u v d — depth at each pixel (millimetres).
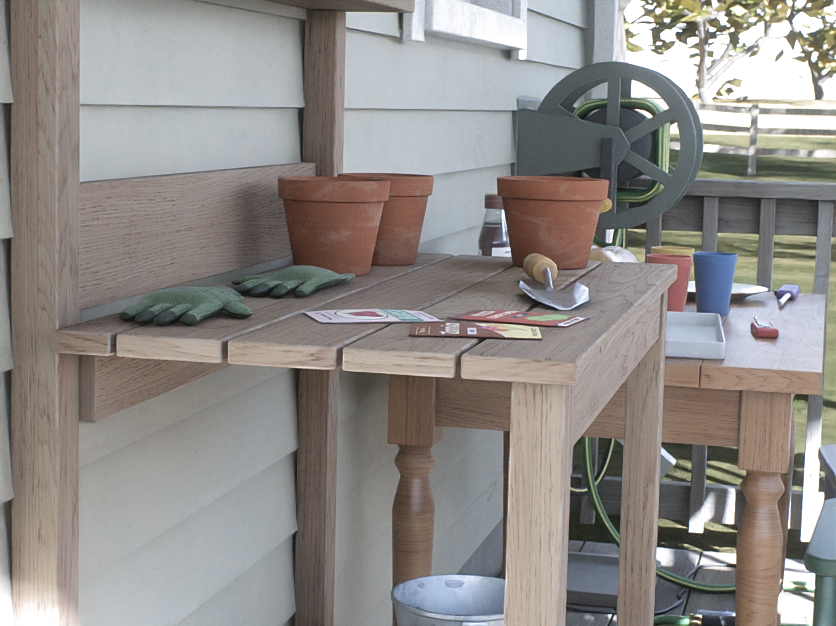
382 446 2779
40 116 1454
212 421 2010
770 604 2447
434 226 3059
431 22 2802
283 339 1434
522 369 1365
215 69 1943
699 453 4124
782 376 2356
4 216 1459
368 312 1602
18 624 1512
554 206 2086
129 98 1700
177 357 1433
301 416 2314
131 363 1594
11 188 1468
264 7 2085
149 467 1823
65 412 1495
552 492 1386
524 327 1533
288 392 2289
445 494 3295
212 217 1898
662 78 3740
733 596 3856
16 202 1468
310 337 1450
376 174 2181
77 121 1488
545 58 4125
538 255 1938
